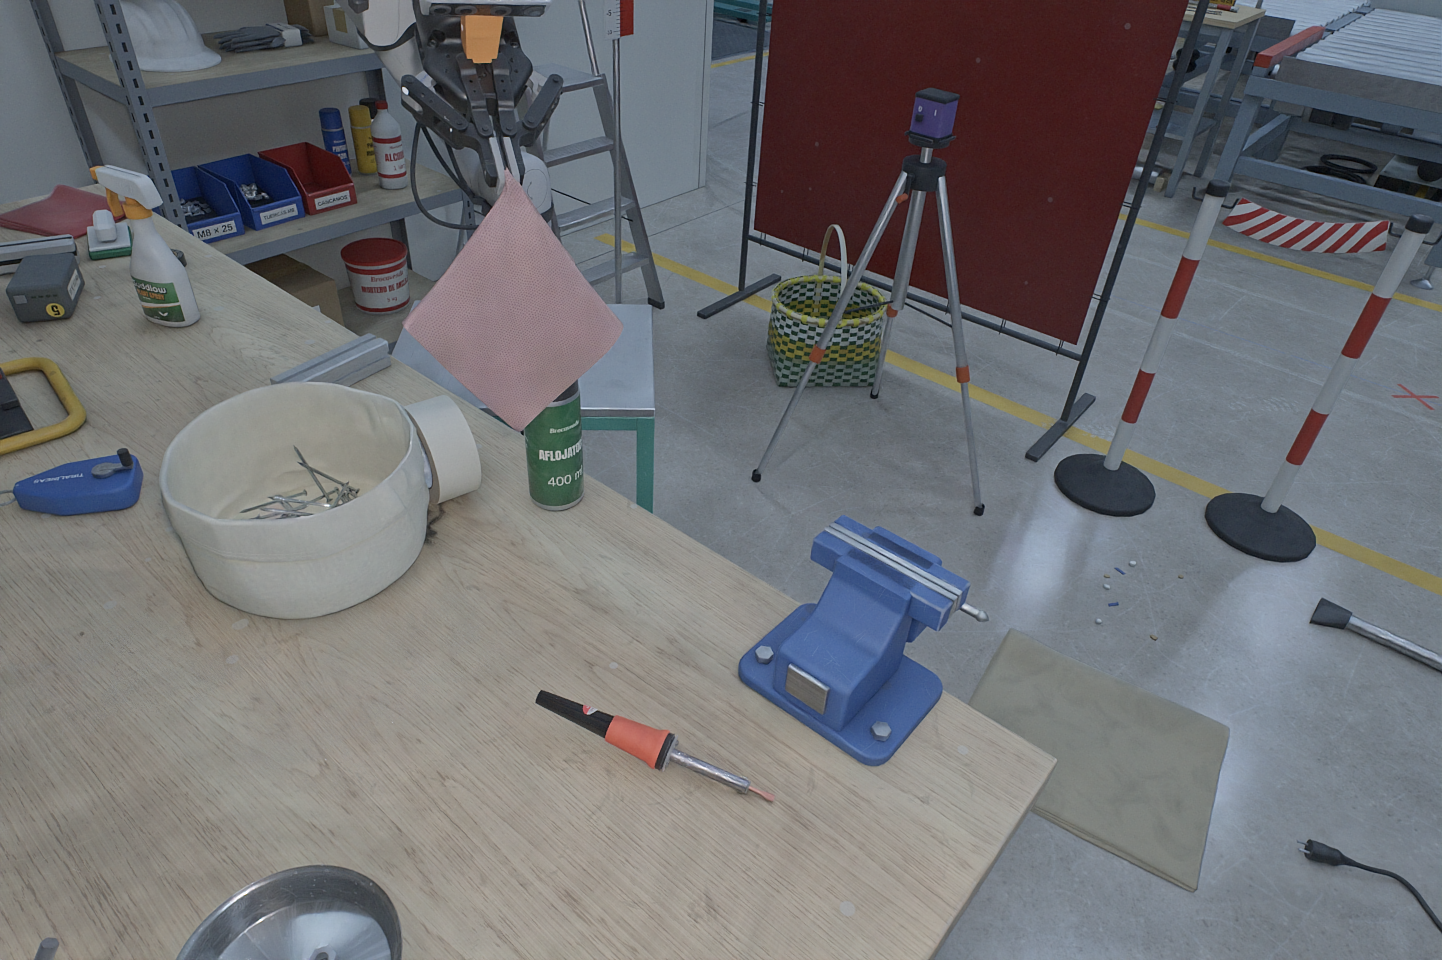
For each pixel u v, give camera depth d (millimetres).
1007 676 2069
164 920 679
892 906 719
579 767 804
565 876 724
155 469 1104
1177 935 1620
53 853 716
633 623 946
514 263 711
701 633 940
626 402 1425
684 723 849
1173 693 2068
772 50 2997
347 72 2452
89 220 1650
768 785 801
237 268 1547
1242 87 6872
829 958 684
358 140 2854
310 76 2381
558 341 756
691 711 860
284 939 662
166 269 1326
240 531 846
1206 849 1759
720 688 884
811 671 821
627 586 989
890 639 832
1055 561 2409
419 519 987
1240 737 1979
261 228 2540
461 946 676
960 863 752
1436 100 3680
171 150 2622
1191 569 2414
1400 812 1850
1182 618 2264
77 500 1018
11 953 655
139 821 741
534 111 712
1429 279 4090
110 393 1228
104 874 705
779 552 2376
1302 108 4298
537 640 920
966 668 2093
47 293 1347
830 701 820
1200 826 1792
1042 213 2667
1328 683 2119
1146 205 4661
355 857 727
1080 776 1869
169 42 2227
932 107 2094
